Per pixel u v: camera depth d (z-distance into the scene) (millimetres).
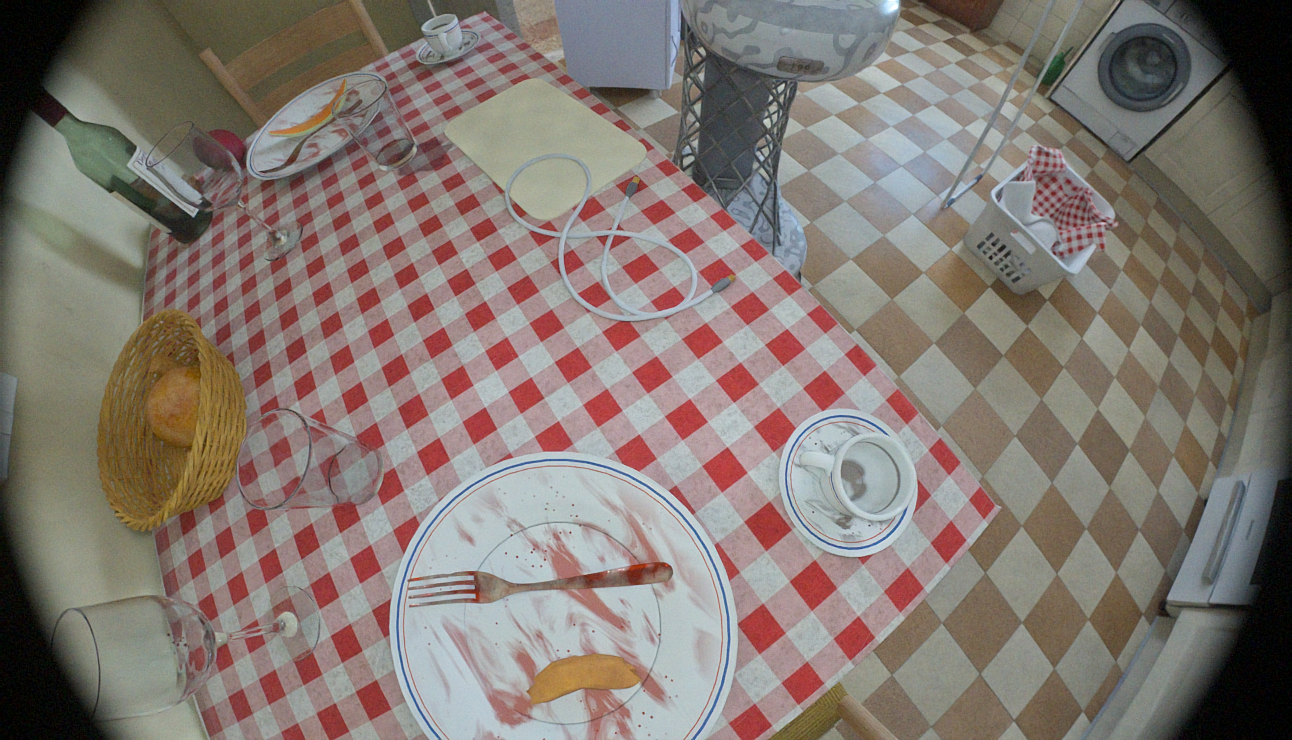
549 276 381
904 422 313
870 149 1487
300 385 347
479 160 449
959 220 1336
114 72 469
